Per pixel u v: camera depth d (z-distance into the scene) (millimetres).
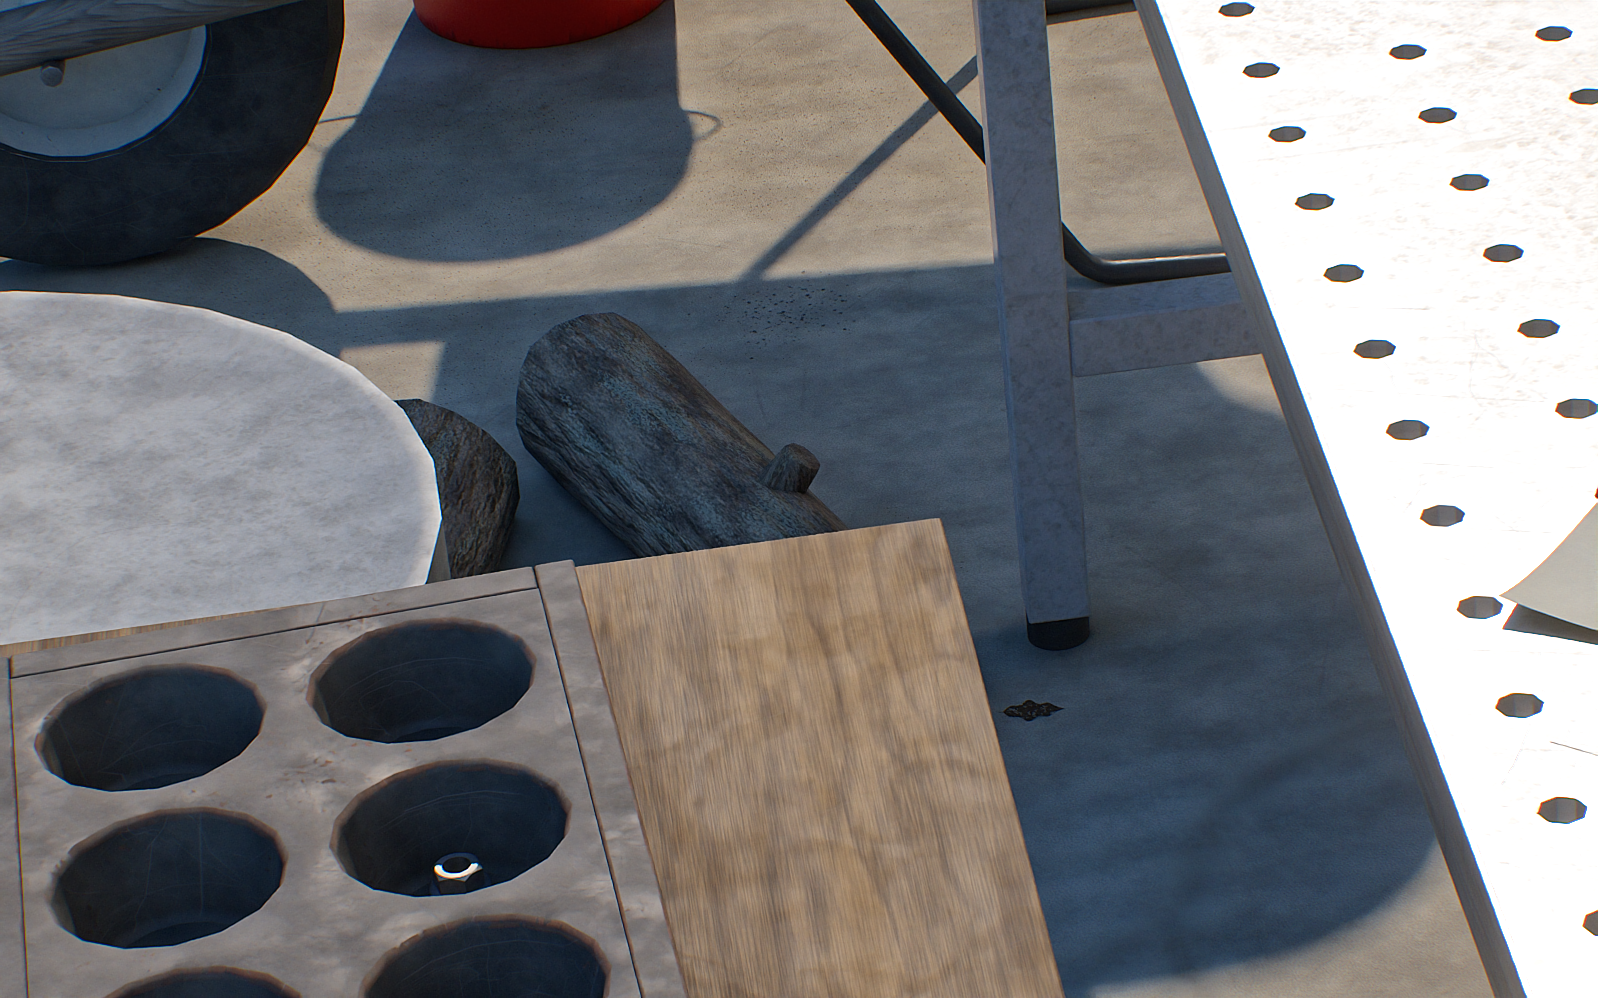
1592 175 1520
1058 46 3552
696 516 2837
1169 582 2882
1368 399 1410
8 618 1784
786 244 3317
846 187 3385
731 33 3630
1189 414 3056
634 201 3398
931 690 1428
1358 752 2704
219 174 3333
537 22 3626
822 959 1315
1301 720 2738
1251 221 1515
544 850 1355
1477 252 1482
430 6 3663
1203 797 2680
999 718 2771
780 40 3610
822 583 1488
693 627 1473
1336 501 1372
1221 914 2582
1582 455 1370
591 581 1502
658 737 1421
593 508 2972
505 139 3507
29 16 3199
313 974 1277
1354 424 1398
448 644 1431
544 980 1294
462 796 1364
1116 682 2792
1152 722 2751
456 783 1363
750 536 2795
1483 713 1260
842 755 1402
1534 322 1443
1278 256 1493
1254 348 2736
